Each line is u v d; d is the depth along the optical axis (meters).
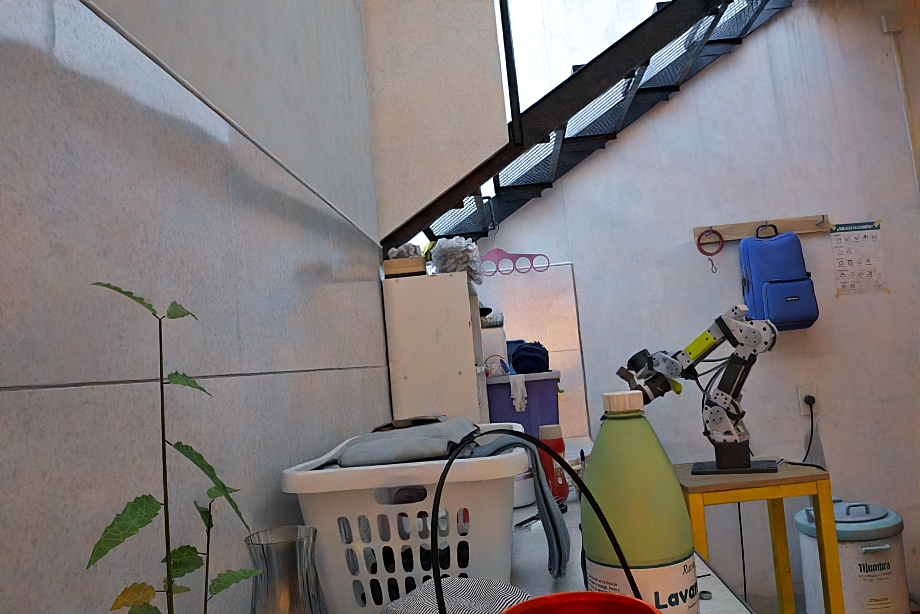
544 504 0.978
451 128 2.056
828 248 2.719
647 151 2.814
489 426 1.351
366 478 0.891
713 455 2.685
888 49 2.769
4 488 0.460
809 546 2.330
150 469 0.652
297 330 1.155
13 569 0.459
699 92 2.818
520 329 2.792
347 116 1.752
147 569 0.627
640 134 2.822
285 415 1.053
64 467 0.526
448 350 1.926
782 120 2.779
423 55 2.084
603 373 2.749
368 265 1.811
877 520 2.242
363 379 1.618
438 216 2.065
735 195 2.768
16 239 0.498
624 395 0.661
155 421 0.671
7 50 0.503
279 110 1.188
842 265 2.707
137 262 0.667
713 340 1.724
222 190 0.894
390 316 1.948
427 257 2.454
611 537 0.554
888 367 2.659
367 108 2.050
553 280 2.799
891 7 2.783
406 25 2.097
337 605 0.924
